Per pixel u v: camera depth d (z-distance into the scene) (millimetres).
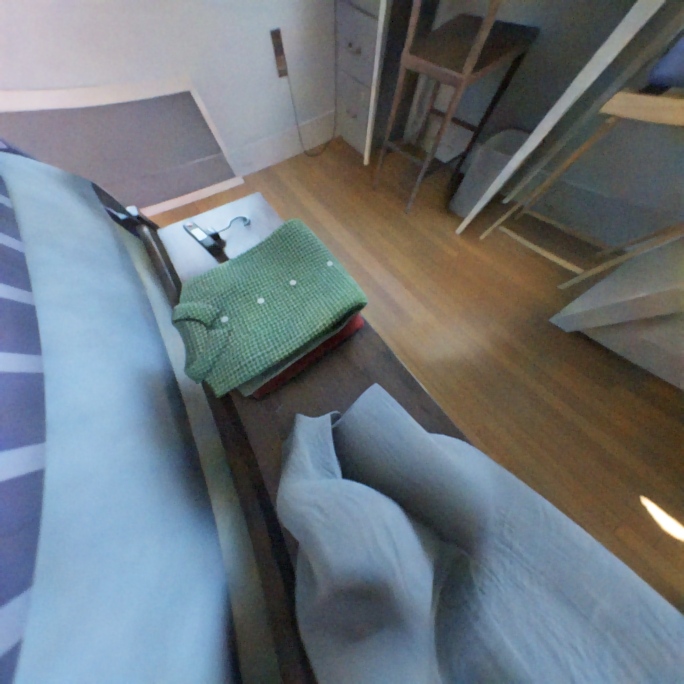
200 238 377
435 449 186
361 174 1245
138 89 871
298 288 230
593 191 890
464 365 725
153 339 304
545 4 817
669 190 797
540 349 745
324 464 201
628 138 799
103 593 151
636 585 191
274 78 1056
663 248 816
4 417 165
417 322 804
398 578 151
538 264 906
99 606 149
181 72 903
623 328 674
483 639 181
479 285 872
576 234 877
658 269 683
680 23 663
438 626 188
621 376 703
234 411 320
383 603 151
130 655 149
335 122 1335
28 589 140
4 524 143
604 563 197
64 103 827
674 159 768
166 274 417
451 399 678
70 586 147
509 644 179
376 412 215
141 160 1008
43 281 247
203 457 261
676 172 776
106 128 893
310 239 245
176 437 240
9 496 149
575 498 577
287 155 1320
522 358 732
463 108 1081
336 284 221
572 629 186
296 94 1145
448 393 686
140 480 190
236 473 268
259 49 974
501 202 1085
